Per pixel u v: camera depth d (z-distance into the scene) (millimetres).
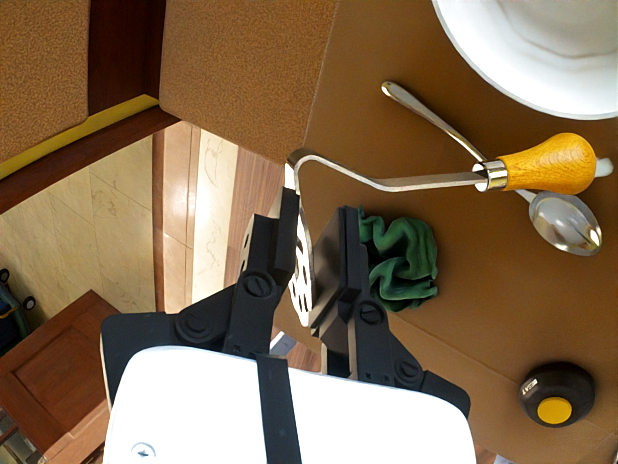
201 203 1641
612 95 194
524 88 216
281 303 475
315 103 351
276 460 98
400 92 308
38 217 2456
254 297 140
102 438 1793
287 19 647
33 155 782
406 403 126
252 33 687
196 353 114
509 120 284
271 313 139
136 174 1763
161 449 93
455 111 300
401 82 310
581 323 317
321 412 114
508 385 378
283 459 99
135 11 795
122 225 1979
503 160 202
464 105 295
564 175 203
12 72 579
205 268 1802
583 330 319
